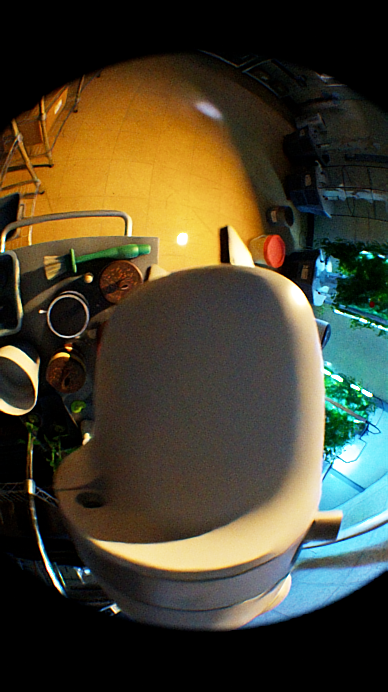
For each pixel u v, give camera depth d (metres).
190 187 0.976
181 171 0.875
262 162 1.164
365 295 1.125
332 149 0.819
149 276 0.066
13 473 0.322
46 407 0.304
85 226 0.731
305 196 1.331
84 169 0.527
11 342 0.202
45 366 0.287
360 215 1.303
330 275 1.566
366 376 1.761
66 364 0.259
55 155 0.337
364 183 0.993
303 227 1.964
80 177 0.545
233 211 1.266
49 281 0.243
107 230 0.824
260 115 0.776
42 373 0.285
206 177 0.993
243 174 1.137
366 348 1.739
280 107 0.729
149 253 0.351
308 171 1.079
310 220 1.961
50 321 0.215
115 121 0.385
